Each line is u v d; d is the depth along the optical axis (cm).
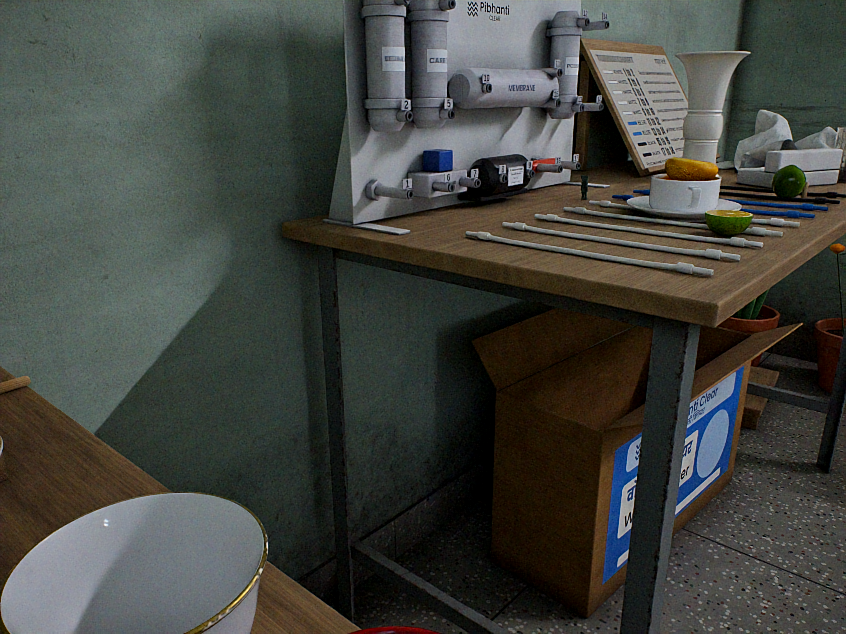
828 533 151.0
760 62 233.2
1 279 76.7
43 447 43.3
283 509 117.9
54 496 38.0
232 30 91.5
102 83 80.4
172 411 97.2
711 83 132.5
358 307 121.1
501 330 137.9
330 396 110.8
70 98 78.1
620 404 169.4
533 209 110.3
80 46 77.7
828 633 123.2
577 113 163.8
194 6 86.9
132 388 91.7
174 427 98.0
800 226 94.5
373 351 126.6
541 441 124.8
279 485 116.0
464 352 149.2
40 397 50.5
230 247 98.5
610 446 117.3
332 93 106.6
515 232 92.5
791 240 85.9
